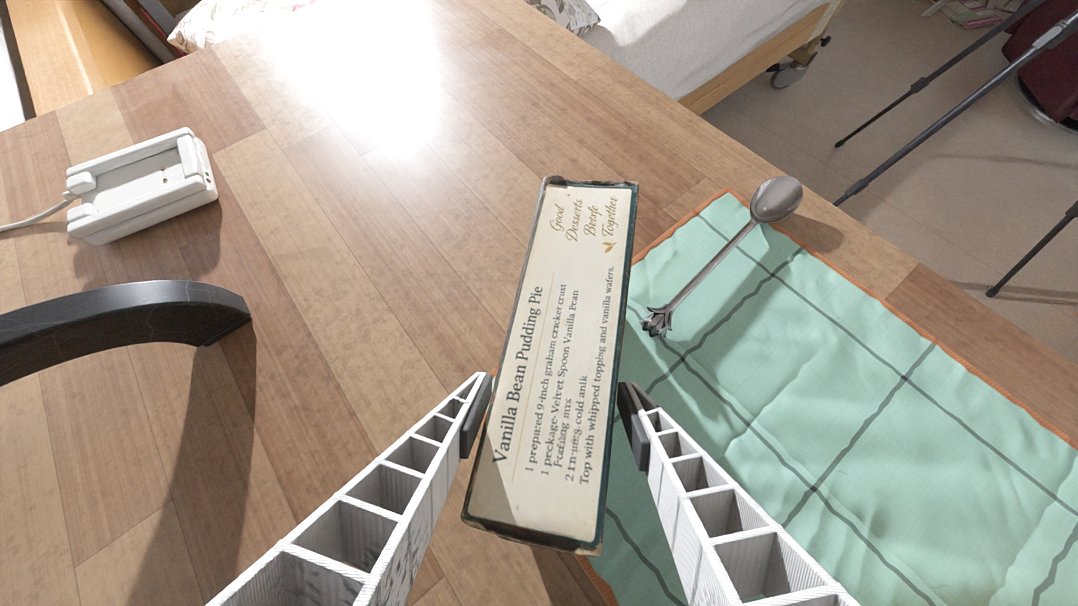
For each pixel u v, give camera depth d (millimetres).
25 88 615
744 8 948
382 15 337
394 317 205
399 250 224
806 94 1709
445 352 195
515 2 339
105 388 193
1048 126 1569
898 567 148
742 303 200
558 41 310
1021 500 156
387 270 218
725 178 239
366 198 243
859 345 188
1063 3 1438
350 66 305
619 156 251
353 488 61
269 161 261
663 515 70
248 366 195
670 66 903
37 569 159
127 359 199
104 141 276
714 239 218
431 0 345
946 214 1394
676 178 241
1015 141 1539
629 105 273
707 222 224
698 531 55
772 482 162
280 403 186
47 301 152
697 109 1230
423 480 64
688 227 223
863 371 182
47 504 170
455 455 80
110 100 297
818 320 194
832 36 1890
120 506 168
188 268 224
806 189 233
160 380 194
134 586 155
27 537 164
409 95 287
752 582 57
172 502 168
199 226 238
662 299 202
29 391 193
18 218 246
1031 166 1479
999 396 175
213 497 169
